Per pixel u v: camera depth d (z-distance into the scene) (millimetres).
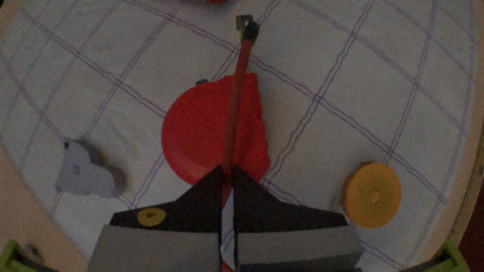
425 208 173
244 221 78
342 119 185
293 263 62
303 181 179
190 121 150
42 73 202
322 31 195
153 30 200
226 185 125
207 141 147
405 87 188
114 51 200
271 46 195
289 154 182
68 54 203
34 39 211
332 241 67
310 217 80
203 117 151
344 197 168
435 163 178
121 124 190
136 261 57
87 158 168
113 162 185
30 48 210
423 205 173
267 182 180
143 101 191
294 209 85
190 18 201
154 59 196
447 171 176
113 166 185
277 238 69
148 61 196
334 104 186
